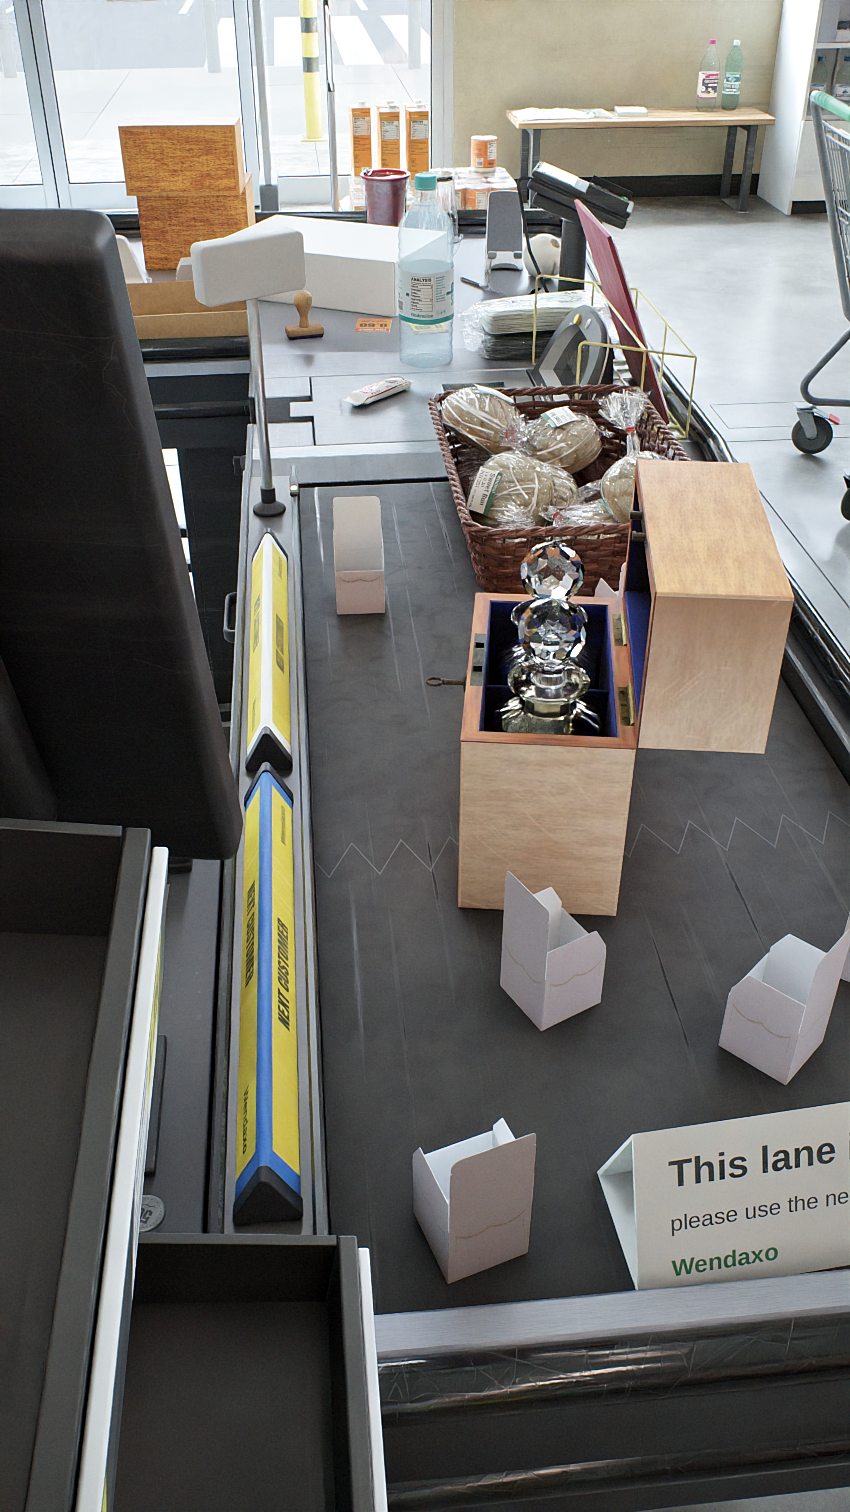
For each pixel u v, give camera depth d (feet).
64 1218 0.833
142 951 0.910
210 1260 1.342
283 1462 1.261
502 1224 2.240
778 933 3.022
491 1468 2.239
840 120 20.371
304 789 3.363
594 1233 2.364
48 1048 0.947
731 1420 2.222
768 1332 2.119
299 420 6.141
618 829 2.912
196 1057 2.717
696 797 3.461
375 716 3.793
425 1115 2.589
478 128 21.447
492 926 3.047
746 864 3.230
